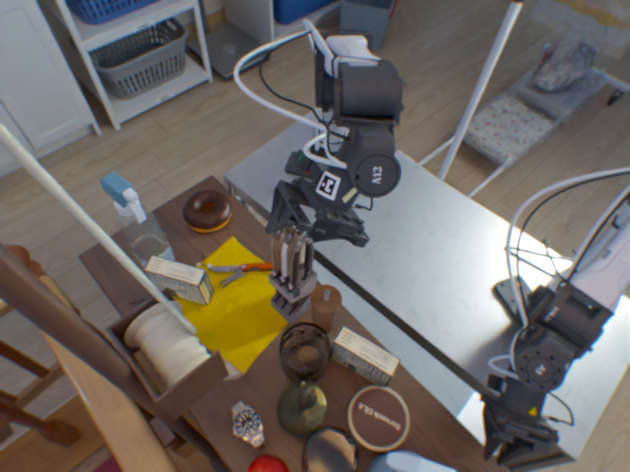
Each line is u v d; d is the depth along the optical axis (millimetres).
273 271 733
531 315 651
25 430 1477
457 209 1092
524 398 628
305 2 2571
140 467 703
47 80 1861
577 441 810
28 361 1347
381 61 562
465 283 981
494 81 2515
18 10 1636
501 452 694
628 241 607
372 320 1448
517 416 621
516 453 655
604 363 890
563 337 629
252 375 782
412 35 2741
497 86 2491
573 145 2251
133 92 2233
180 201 987
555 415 834
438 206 1096
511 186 2096
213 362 541
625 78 2547
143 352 574
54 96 1924
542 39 2740
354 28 2570
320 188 592
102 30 1899
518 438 654
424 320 931
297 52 2627
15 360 1301
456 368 901
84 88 2413
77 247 1867
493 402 655
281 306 821
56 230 1911
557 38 2748
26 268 321
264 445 695
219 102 2376
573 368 883
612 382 870
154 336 562
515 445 655
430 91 2458
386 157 493
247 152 2182
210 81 2451
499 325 929
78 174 2084
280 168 1154
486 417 686
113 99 2253
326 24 2787
